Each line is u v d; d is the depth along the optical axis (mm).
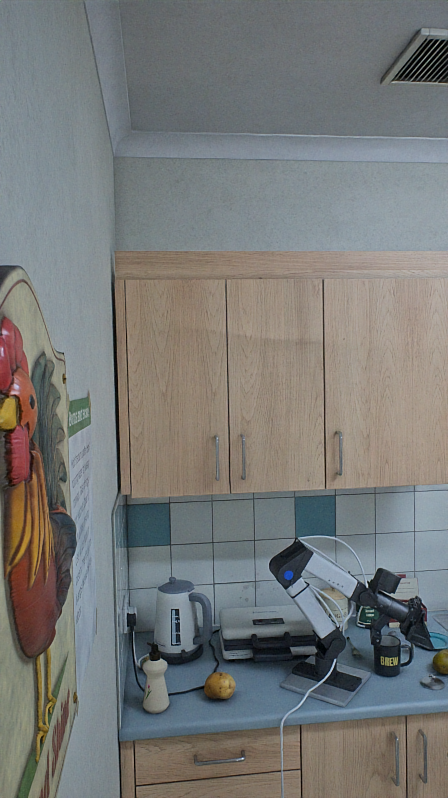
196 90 1738
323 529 2226
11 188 531
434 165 2214
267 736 1644
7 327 413
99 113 1536
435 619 2206
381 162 2190
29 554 423
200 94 1764
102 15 1336
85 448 1012
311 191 2165
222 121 1959
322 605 2143
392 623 2152
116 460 1803
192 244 2125
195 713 1643
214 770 1631
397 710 1664
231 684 1697
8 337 411
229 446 1848
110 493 1541
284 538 2213
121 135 2020
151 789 1613
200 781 1628
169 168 2102
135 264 1811
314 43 1501
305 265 1873
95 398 1220
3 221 498
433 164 2213
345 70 1641
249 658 1945
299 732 1654
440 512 2278
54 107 792
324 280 1852
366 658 1930
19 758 438
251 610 2048
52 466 565
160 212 2106
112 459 1642
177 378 1814
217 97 1786
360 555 2249
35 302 541
